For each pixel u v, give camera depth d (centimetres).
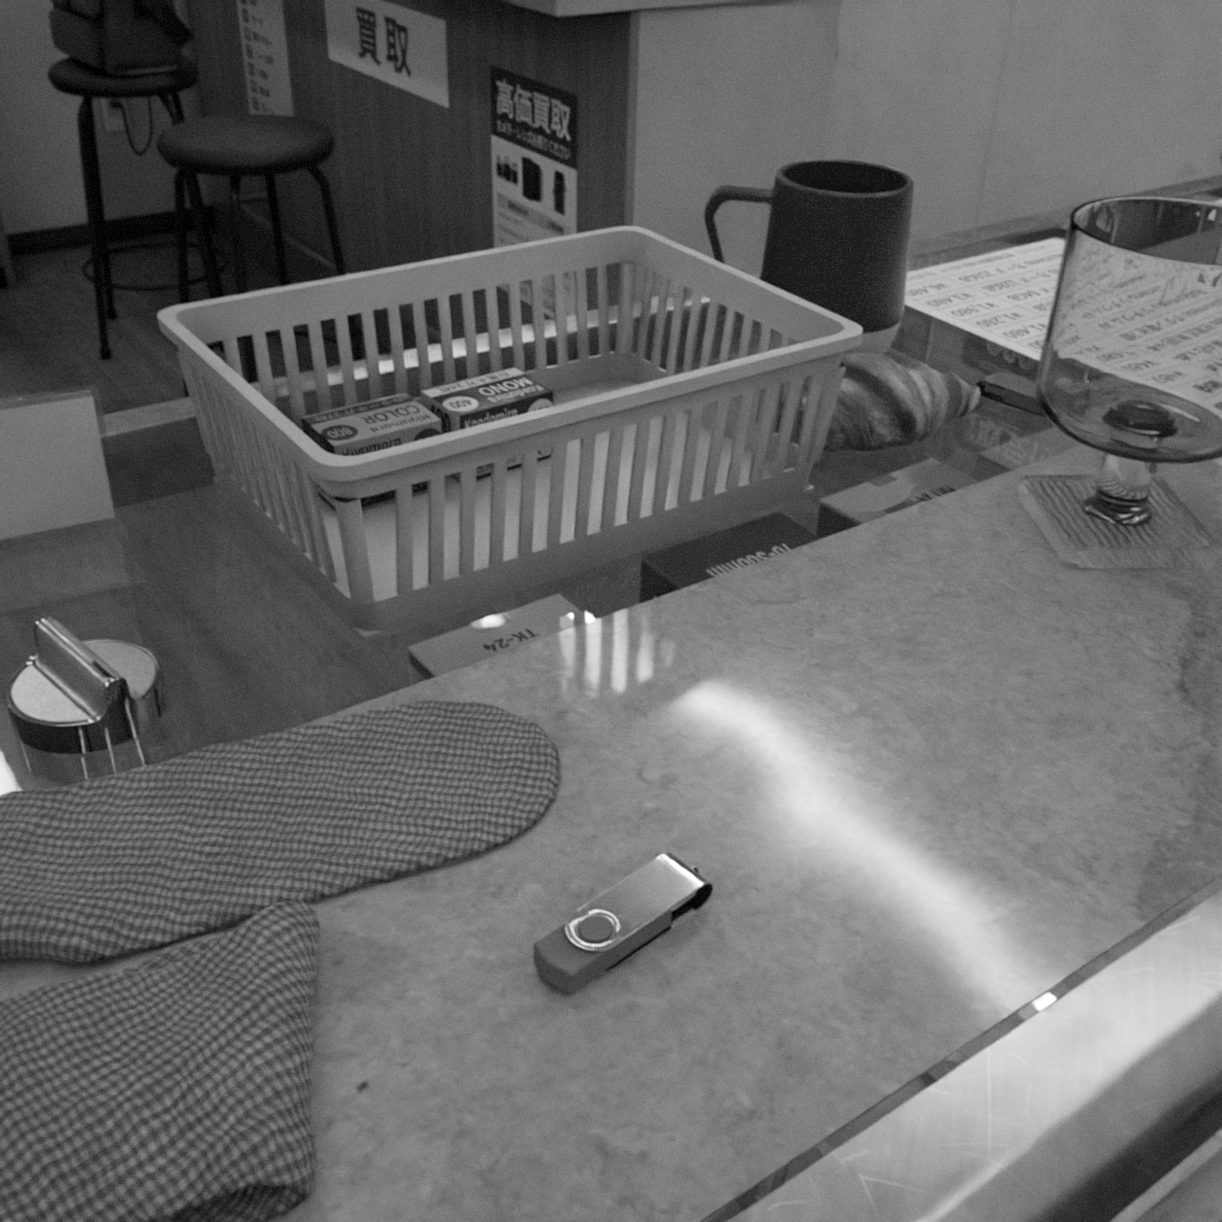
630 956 39.4
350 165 309.2
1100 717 50.4
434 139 272.7
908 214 76.5
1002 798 46.2
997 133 323.1
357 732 47.5
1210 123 278.6
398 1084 35.5
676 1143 34.3
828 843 44.0
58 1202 30.7
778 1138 34.5
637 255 72.3
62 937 38.1
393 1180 33.1
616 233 71.9
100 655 49.5
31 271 358.5
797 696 50.9
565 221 241.5
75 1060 34.2
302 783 45.0
